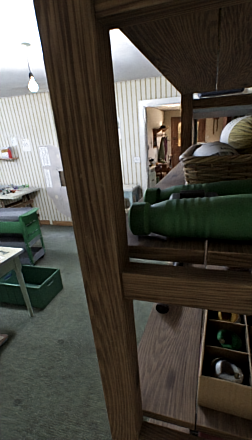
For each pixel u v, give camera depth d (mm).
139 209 268
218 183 317
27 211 2978
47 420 1417
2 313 2332
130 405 333
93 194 217
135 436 362
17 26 1547
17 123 4016
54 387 1603
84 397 1529
